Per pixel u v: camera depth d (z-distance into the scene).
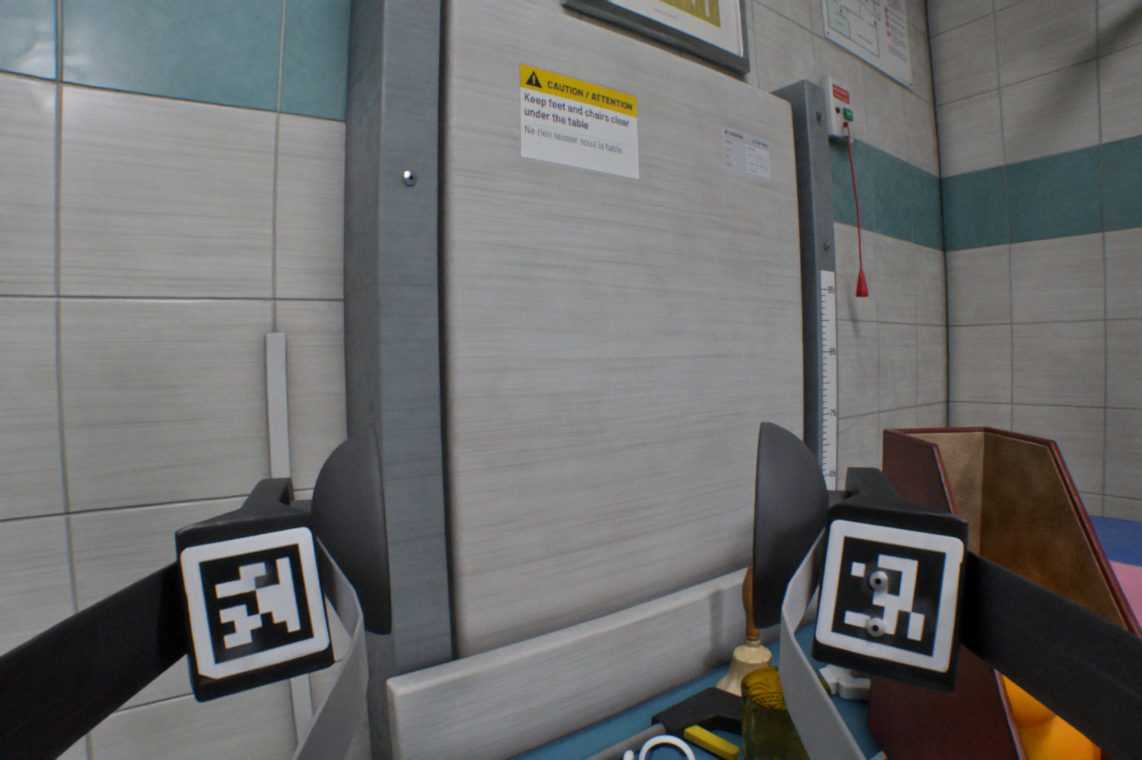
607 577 0.715
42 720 0.050
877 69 1.323
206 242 0.567
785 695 0.061
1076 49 1.232
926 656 0.073
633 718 0.630
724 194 0.827
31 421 0.482
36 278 0.483
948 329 1.520
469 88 0.606
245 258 0.590
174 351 0.553
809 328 0.947
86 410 0.508
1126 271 1.182
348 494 0.101
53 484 0.492
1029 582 0.062
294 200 0.617
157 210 0.540
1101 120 1.203
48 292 0.489
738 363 0.843
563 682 0.619
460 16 0.597
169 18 0.537
